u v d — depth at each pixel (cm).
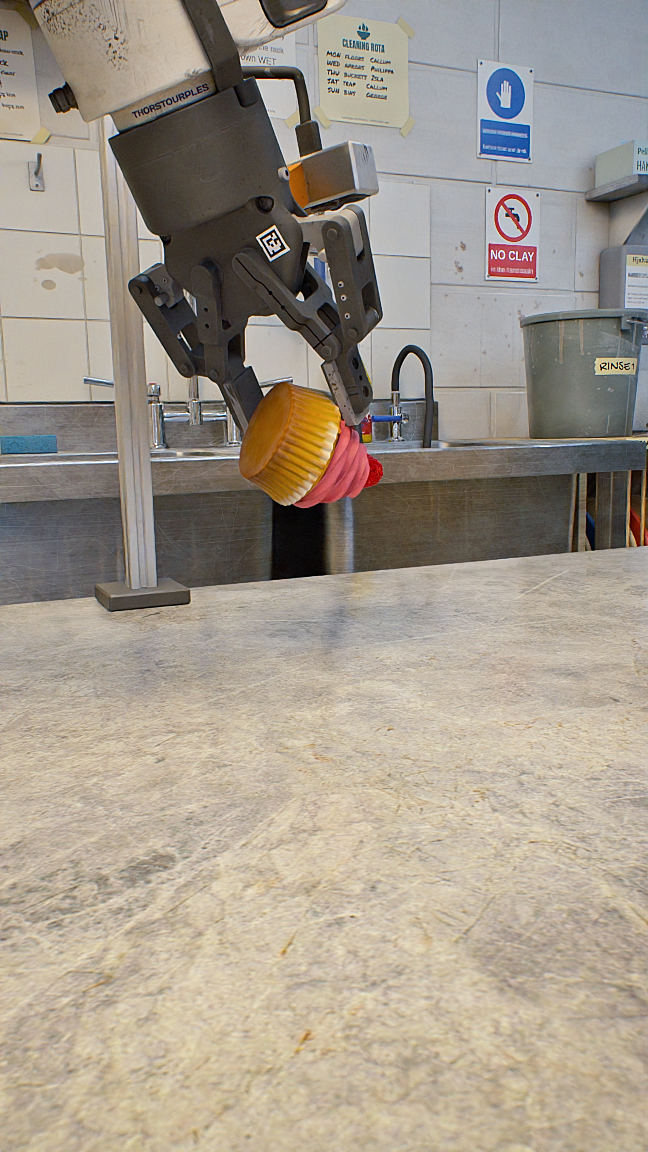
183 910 25.2
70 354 177.0
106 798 32.9
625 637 55.3
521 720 40.4
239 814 31.2
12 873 27.5
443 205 207.6
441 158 205.9
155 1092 18.4
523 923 24.1
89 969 22.6
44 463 114.6
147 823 30.7
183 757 36.8
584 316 184.1
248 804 32.0
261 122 43.1
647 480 204.6
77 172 173.5
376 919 24.5
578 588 71.8
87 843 29.4
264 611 65.6
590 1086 18.3
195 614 65.1
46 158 171.0
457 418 216.3
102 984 21.9
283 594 72.2
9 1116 17.9
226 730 39.9
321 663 50.8
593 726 39.4
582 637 55.6
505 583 74.8
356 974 22.1
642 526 190.6
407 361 207.7
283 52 187.8
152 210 43.8
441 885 26.2
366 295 46.6
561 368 188.5
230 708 43.1
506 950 22.9
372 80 196.5
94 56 39.6
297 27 41.5
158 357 184.1
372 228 200.1
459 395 215.7
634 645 53.3
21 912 25.3
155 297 49.8
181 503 128.9
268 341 193.3
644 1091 18.2
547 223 219.9
